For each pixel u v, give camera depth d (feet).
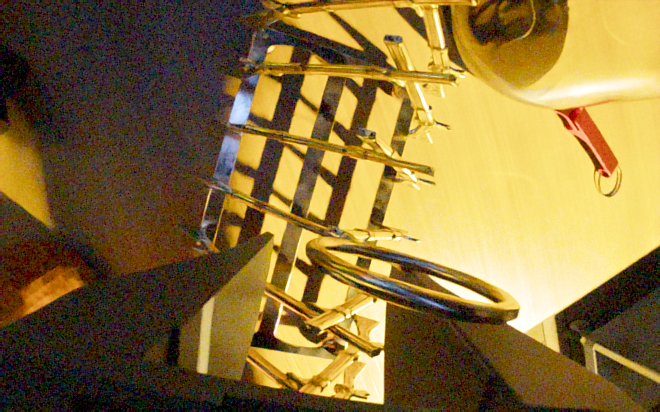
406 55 0.310
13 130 0.537
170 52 0.583
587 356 3.607
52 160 0.558
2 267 0.414
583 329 3.814
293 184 0.659
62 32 0.536
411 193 0.713
